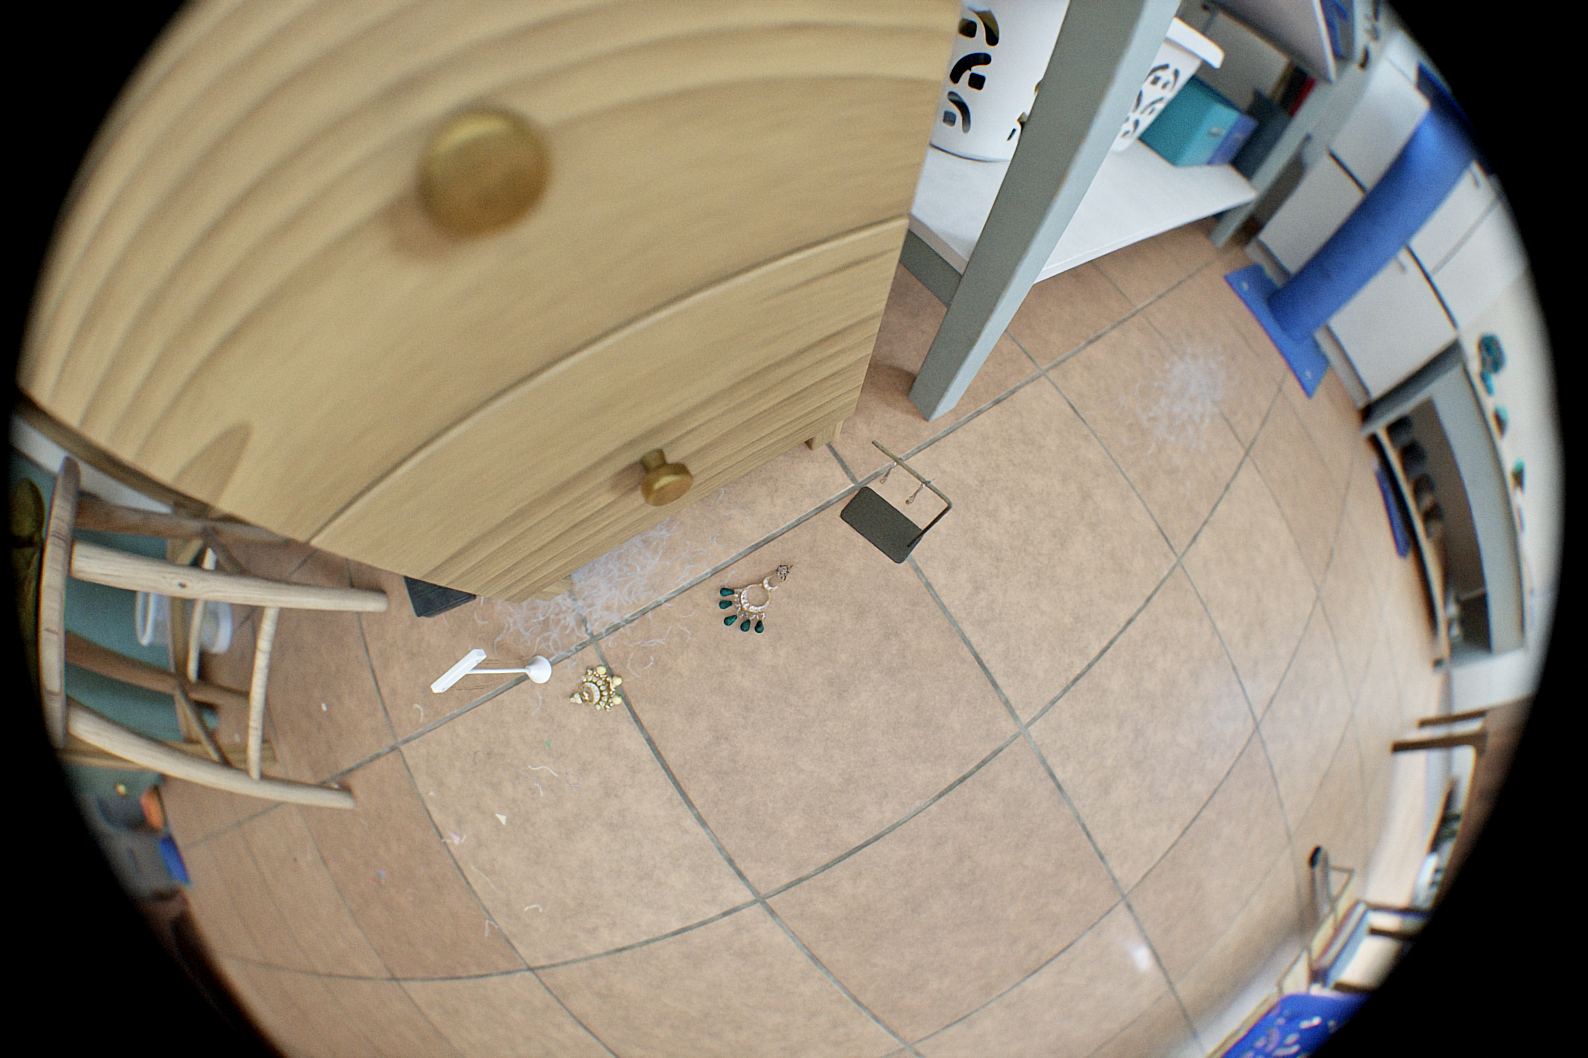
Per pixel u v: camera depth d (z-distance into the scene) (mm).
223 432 75
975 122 338
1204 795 340
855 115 136
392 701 383
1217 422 539
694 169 129
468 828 337
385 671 395
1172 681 403
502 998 239
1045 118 183
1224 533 471
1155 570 454
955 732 397
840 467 497
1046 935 295
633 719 399
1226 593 439
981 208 358
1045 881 326
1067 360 562
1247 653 406
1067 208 233
